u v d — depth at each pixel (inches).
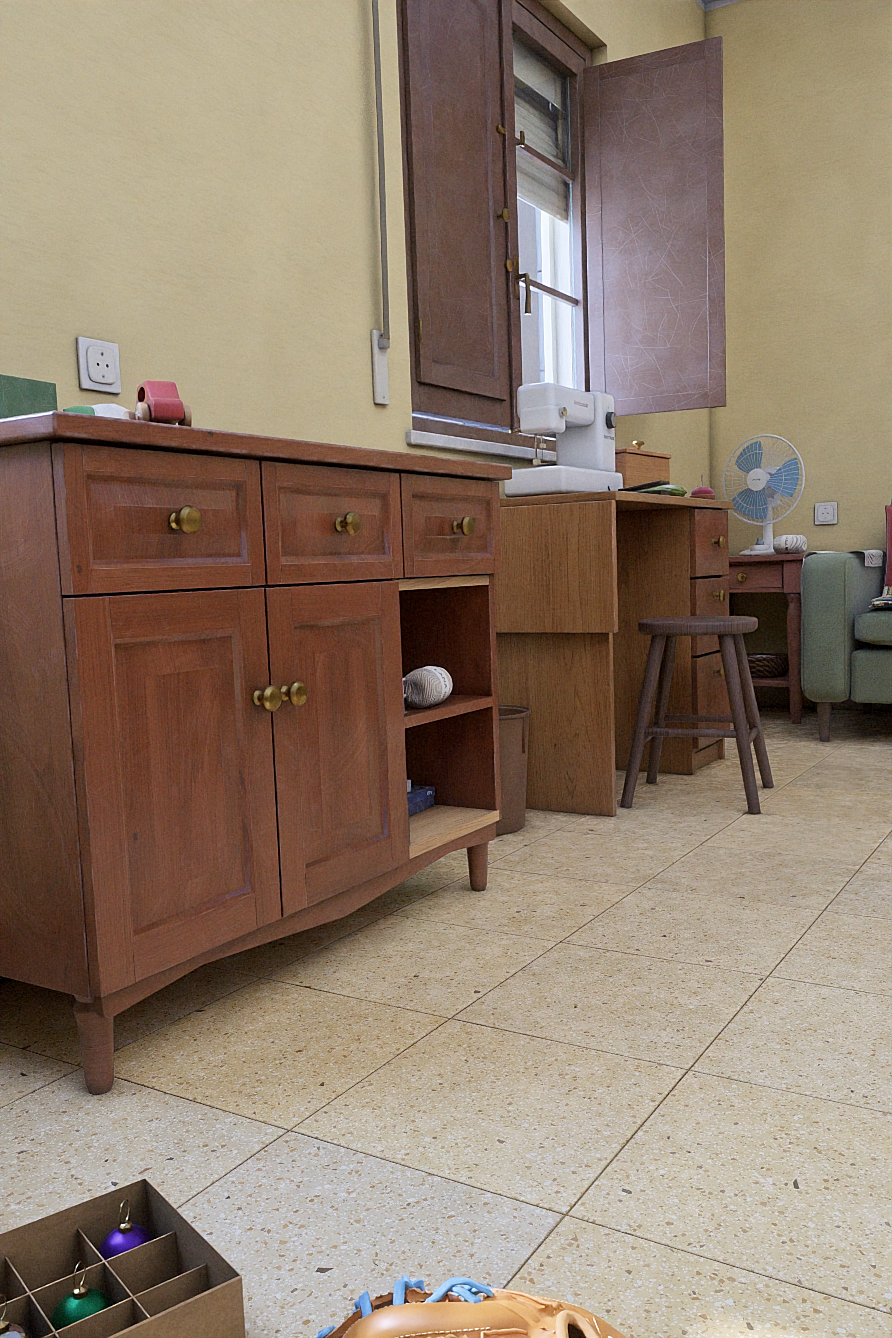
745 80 165.35
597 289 136.76
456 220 111.10
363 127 95.24
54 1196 42.89
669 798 109.84
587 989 61.67
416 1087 50.80
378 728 67.04
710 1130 46.07
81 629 47.59
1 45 65.06
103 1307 33.54
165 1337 31.59
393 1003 60.68
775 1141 45.02
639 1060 52.71
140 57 74.04
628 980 62.78
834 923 71.15
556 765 105.24
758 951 66.64
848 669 135.47
